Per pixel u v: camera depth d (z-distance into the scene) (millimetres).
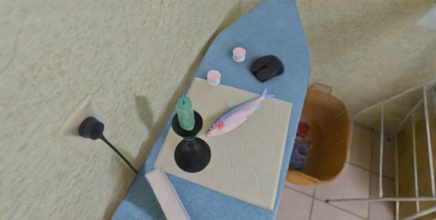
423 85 1042
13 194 282
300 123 1519
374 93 1271
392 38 992
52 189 343
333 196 1284
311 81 1399
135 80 461
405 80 1128
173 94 692
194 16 634
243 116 574
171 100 693
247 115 576
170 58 582
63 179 359
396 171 1225
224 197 501
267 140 567
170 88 653
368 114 1420
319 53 1211
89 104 344
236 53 693
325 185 1317
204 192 509
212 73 655
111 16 336
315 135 1474
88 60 323
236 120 564
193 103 633
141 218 485
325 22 1060
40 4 234
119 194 574
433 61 1000
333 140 1331
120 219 486
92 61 331
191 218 482
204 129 590
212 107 624
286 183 1333
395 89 1193
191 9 599
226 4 898
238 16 1193
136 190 516
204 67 701
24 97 253
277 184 511
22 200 298
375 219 1216
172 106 720
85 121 342
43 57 258
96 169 438
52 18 252
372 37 1024
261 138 571
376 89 1243
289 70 683
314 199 1280
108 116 402
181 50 632
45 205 341
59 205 371
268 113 607
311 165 1373
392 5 892
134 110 500
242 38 762
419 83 1110
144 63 471
